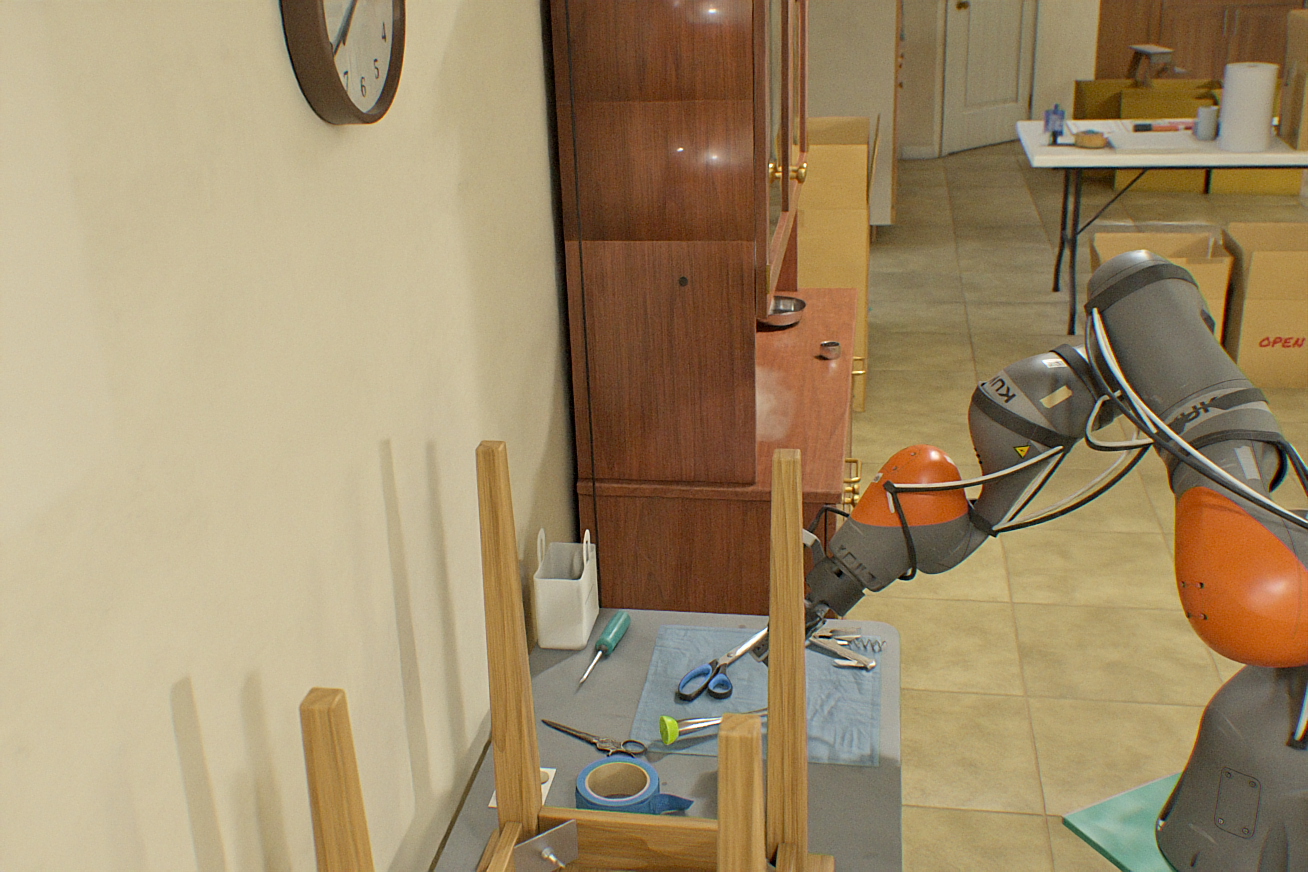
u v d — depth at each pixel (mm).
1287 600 1527
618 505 2582
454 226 1873
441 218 1818
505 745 1650
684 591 2622
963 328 5926
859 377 5062
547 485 2436
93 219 1018
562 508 2556
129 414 1074
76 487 1005
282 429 1349
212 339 1204
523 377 2254
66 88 981
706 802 1849
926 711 3332
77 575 1009
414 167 1709
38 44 947
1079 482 4471
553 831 1671
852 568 1925
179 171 1140
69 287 990
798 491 1477
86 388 1015
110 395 1046
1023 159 8968
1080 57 9659
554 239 2443
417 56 1710
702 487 2528
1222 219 7388
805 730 1593
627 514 2585
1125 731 3224
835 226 4881
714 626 2267
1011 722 3276
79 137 998
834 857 1738
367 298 1563
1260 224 5320
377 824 1636
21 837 950
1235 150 5406
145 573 1103
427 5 1742
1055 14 9400
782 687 1559
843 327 3327
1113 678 3428
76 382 1002
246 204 1262
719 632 2248
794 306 3416
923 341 5794
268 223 1308
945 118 9057
